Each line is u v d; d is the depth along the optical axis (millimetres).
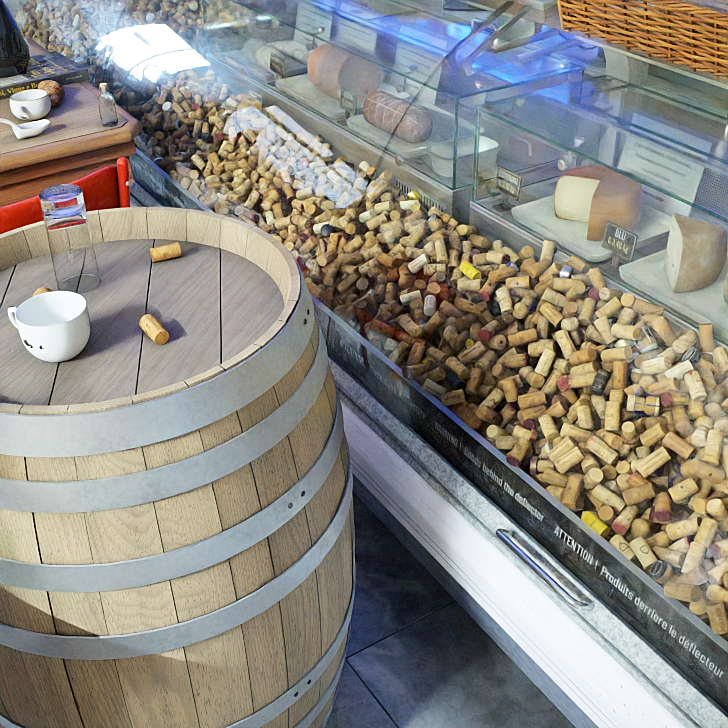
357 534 2171
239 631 1264
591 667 1367
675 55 1347
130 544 1136
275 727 1435
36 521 1116
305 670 1418
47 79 2496
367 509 2239
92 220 1497
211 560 1185
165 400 1087
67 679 1236
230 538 1189
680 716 1243
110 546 1132
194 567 1176
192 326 1293
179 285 1388
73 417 1063
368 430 1792
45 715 1299
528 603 1466
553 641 1426
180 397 1096
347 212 2104
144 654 1213
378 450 1766
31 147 2157
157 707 1275
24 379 1195
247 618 1258
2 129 2257
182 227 1502
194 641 1228
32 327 1176
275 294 1361
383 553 2119
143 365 1216
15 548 1137
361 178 2188
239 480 1177
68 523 1115
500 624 1565
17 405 1073
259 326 1290
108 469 1093
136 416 1079
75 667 1224
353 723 1757
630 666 1309
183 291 1374
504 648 1734
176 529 1149
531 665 1619
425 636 1923
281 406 1206
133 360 1226
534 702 1787
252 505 1202
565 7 1486
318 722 1580
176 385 1100
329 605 1416
